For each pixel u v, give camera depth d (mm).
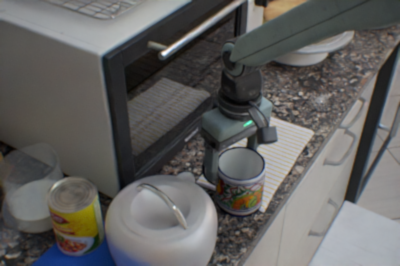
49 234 821
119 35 718
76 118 790
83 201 738
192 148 996
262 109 769
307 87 1176
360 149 1732
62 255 782
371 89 1551
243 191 804
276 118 1077
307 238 1490
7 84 854
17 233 823
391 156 2346
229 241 809
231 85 712
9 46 787
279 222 1101
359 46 1335
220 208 859
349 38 1214
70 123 808
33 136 901
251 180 792
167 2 810
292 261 1405
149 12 780
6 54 804
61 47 713
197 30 770
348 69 1241
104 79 704
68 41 702
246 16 1004
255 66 687
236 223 840
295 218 1237
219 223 840
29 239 813
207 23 789
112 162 800
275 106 1113
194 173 938
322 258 785
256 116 716
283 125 1053
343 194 1836
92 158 828
